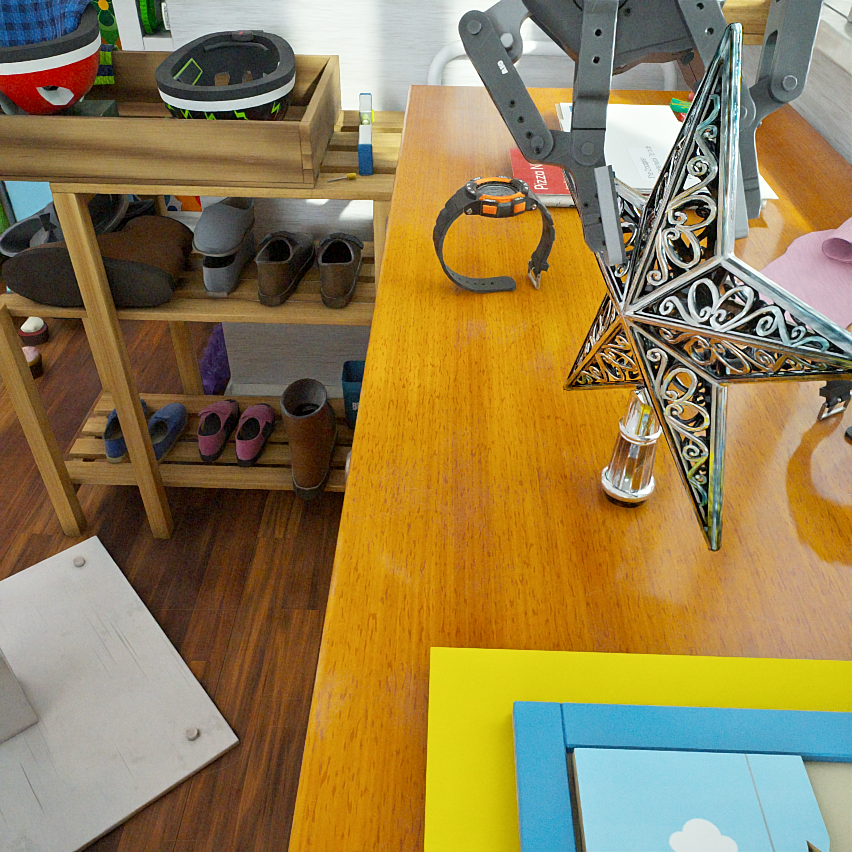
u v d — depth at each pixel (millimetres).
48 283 1217
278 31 1267
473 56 296
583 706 276
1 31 1100
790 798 249
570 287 548
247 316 1234
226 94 1032
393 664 314
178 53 1141
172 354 1992
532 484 395
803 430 431
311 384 1418
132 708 1226
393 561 355
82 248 1131
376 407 441
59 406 1824
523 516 378
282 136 1023
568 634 326
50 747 1175
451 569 352
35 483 1626
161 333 2066
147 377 1915
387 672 311
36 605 1374
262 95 1060
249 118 1070
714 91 268
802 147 764
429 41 1270
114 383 1282
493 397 450
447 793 260
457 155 736
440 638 324
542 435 425
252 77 1200
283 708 1243
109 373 1270
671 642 324
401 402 445
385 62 1292
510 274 561
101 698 1238
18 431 1753
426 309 523
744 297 299
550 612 335
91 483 1472
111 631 1335
